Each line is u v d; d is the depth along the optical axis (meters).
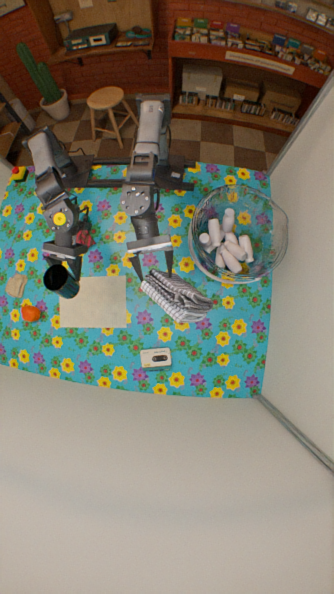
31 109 1.739
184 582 0.127
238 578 0.127
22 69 1.141
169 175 0.877
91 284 0.895
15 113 1.285
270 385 0.792
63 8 0.592
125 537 0.204
